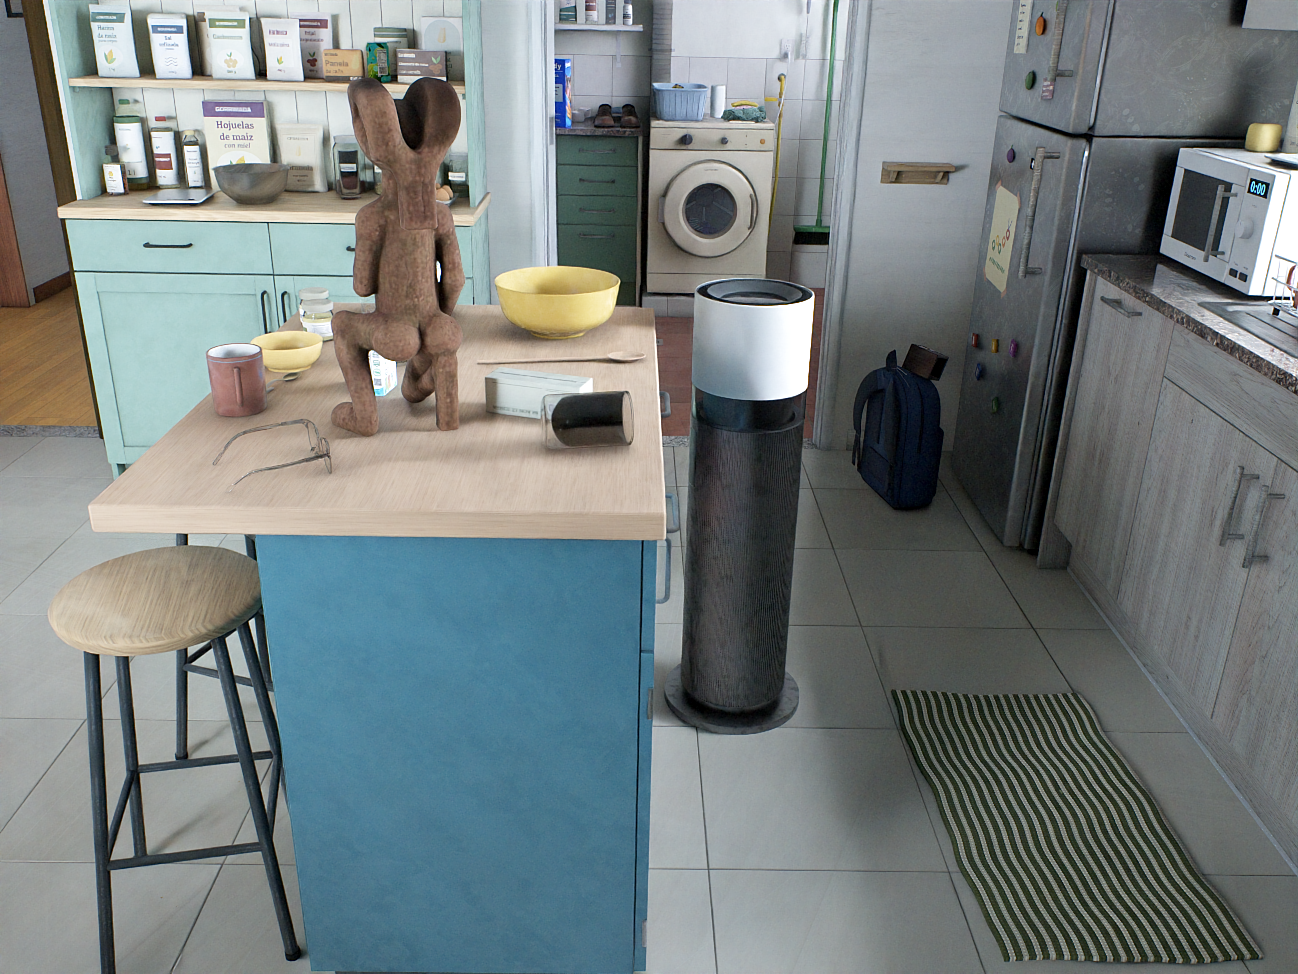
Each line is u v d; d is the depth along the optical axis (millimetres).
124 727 1963
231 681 1741
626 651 1540
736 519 2354
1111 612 2983
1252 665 2190
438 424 1696
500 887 1699
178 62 3377
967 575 3245
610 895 1706
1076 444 3069
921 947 1962
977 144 3718
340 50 3364
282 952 1925
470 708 1574
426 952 1748
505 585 1499
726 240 5637
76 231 3374
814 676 2743
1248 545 2132
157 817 2232
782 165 6191
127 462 3664
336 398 1819
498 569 1489
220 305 3472
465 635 1528
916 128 3697
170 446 1614
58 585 3087
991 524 3432
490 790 1629
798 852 2175
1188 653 2440
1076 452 3068
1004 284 3343
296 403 1793
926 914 2033
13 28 5572
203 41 3478
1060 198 2933
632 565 1488
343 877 1690
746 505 2339
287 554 1479
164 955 1914
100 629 1650
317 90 3350
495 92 3645
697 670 2539
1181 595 2475
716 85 5696
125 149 3583
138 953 1917
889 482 3650
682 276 5758
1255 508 2188
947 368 4017
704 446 2334
